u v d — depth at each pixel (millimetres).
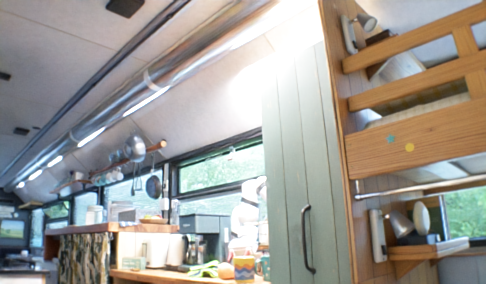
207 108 2160
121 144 2936
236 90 1957
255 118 2031
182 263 1859
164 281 1513
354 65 903
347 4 1120
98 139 3074
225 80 1945
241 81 1898
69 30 1615
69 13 1490
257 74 1818
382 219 843
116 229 2051
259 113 1992
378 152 761
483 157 855
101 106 2495
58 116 2671
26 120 2750
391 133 746
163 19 1564
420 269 1052
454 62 708
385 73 1150
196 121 2288
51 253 3068
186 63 1803
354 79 985
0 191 5879
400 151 723
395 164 726
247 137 2125
